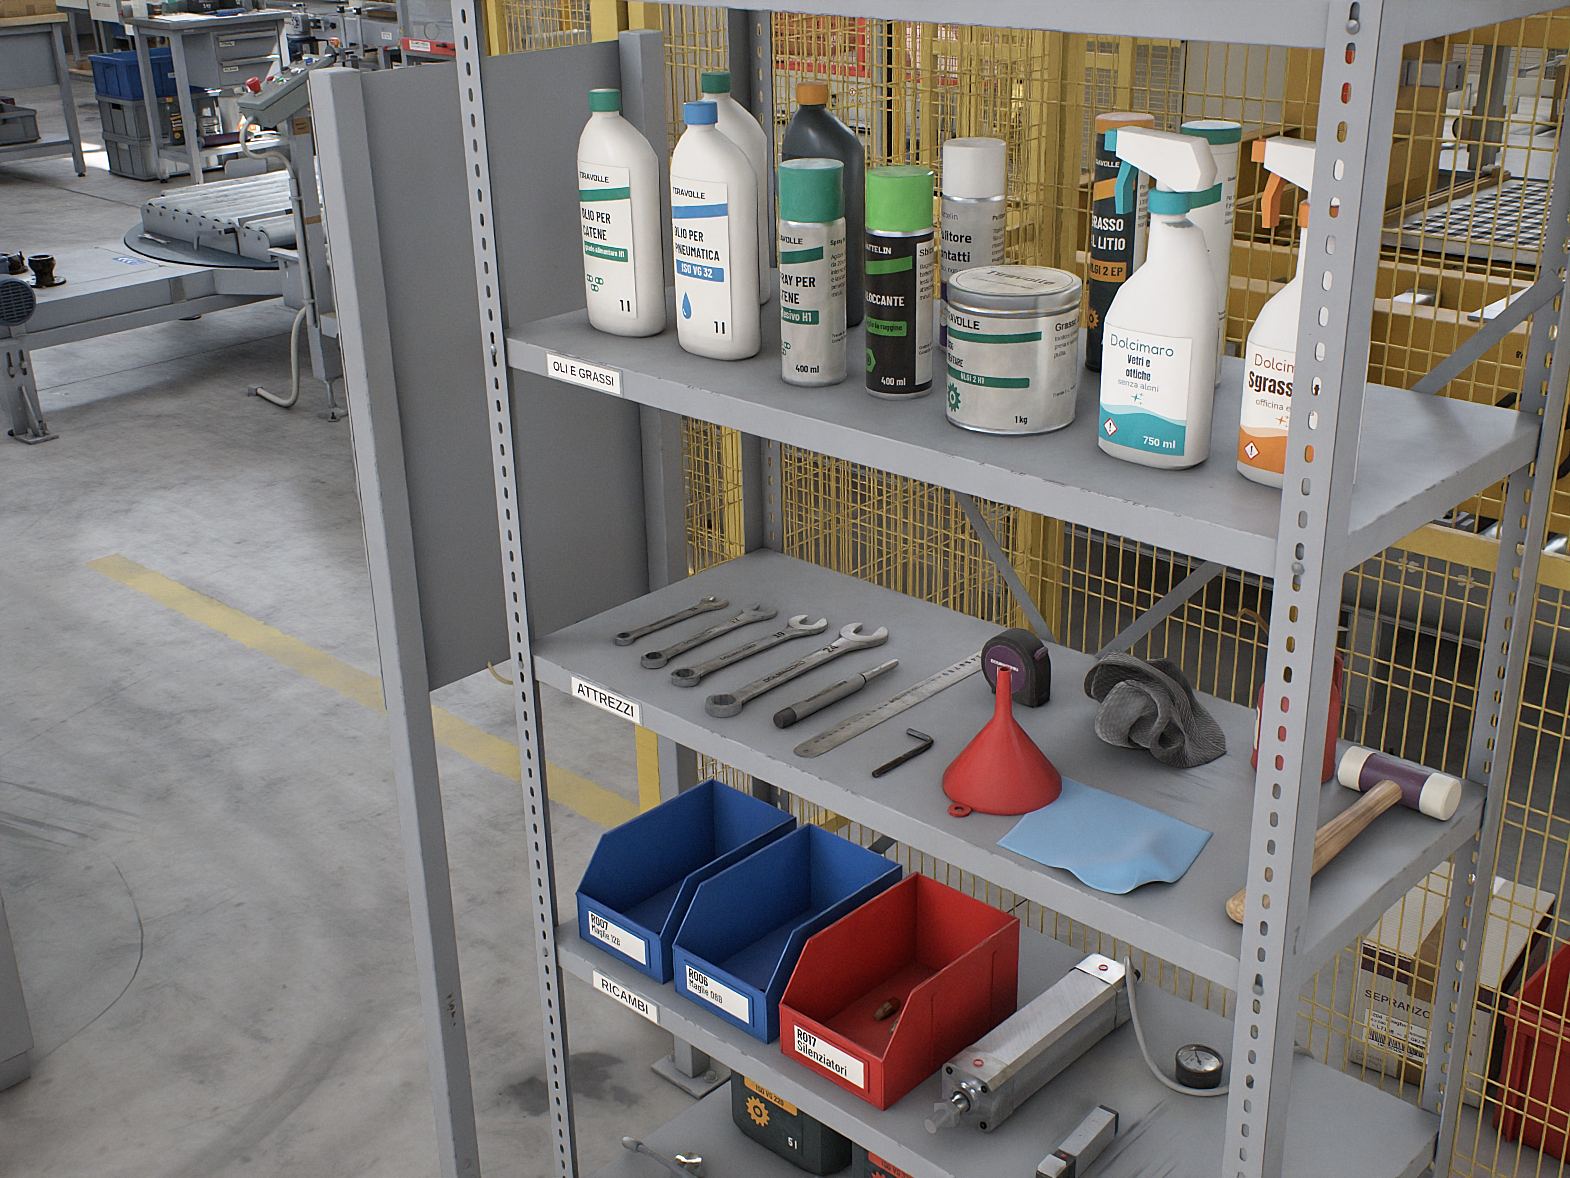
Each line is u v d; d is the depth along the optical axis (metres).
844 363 1.751
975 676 2.000
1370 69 1.194
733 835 2.351
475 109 1.844
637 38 2.218
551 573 2.390
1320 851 1.607
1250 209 4.385
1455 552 1.780
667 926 2.127
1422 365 3.087
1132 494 1.450
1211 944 1.522
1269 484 1.459
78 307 6.033
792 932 2.023
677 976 2.122
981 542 2.219
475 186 1.882
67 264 6.448
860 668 2.025
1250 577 3.762
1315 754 1.409
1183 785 1.768
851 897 2.086
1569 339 1.568
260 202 6.773
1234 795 1.748
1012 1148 1.875
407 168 2.069
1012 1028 1.957
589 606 2.456
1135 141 1.443
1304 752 1.393
